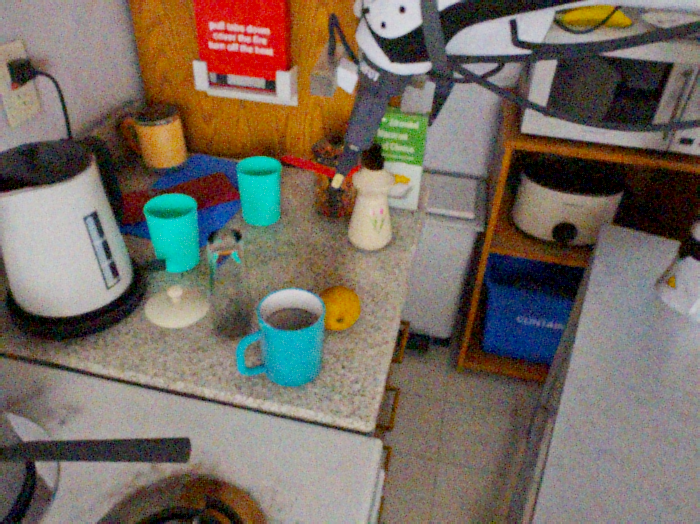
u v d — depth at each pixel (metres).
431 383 1.933
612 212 1.649
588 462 0.821
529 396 1.907
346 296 0.767
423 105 1.930
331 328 0.767
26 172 0.672
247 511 0.583
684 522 0.754
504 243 1.700
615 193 1.599
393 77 0.614
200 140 1.242
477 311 2.175
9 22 0.843
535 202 1.660
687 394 0.934
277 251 0.945
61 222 0.692
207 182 1.073
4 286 0.843
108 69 1.091
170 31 1.117
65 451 0.501
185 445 0.497
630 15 1.487
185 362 0.738
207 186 1.062
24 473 0.585
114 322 0.782
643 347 1.019
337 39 1.054
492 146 1.957
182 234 0.850
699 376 0.968
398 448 1.720
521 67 1.791
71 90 0.999
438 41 0.431
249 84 1.115
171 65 1.157
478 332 2.081
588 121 0.448
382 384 0.729
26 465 0.603
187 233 0.856
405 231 1.011
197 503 0.588
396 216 1.050
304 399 0.698
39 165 0.681
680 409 0.908
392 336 0.798
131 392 0.701
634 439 0.857
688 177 1.590
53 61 0.945
